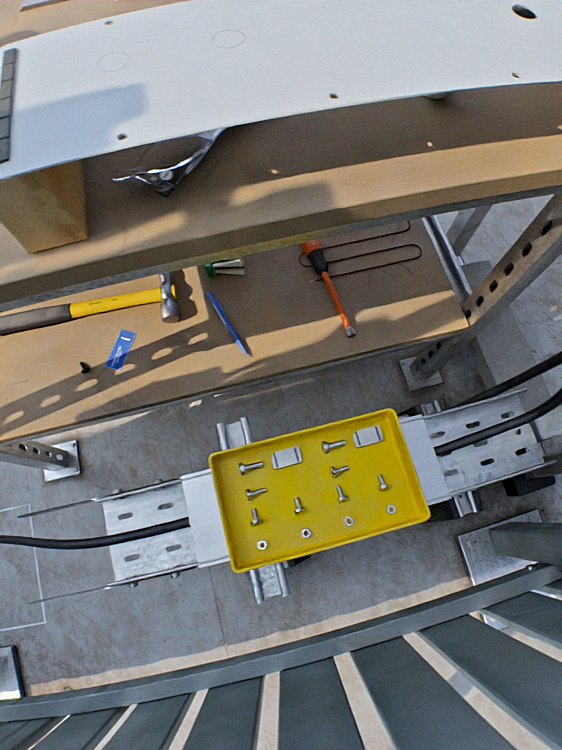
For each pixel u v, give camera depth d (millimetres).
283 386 1053
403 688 499
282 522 489
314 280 757
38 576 907
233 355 715
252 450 514
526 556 791
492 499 970
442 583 913
